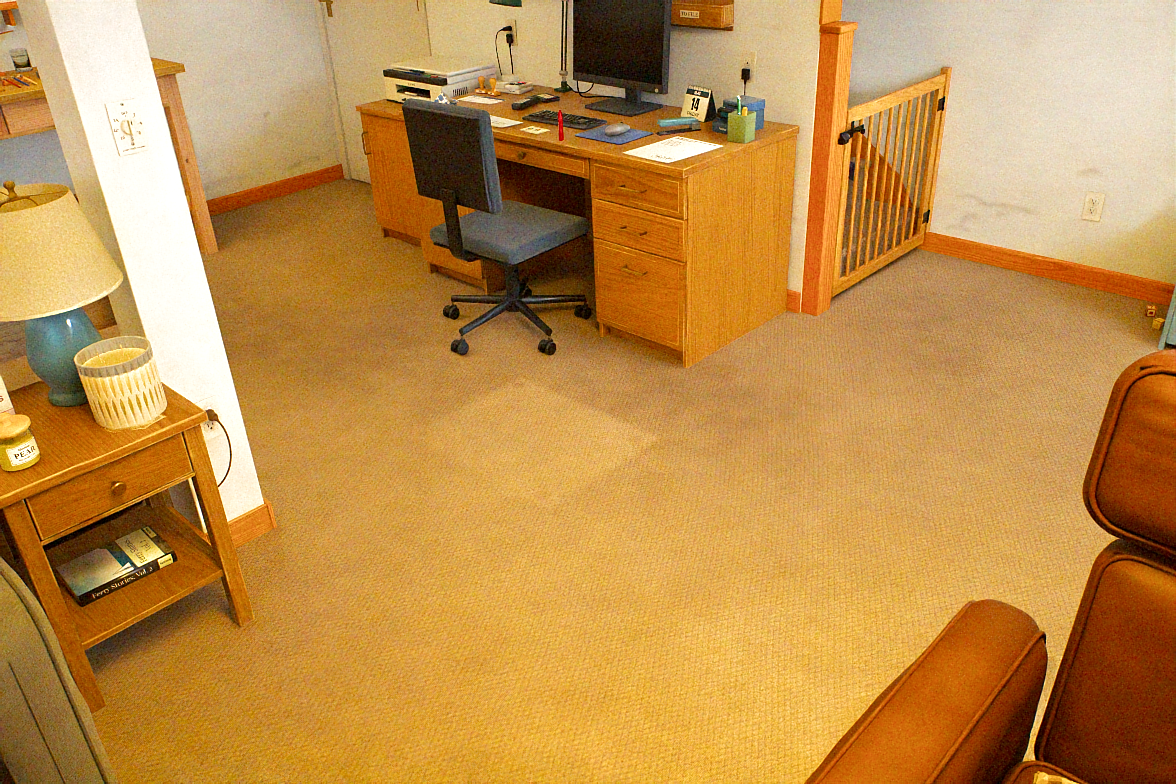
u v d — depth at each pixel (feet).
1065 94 12.103
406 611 7.781
